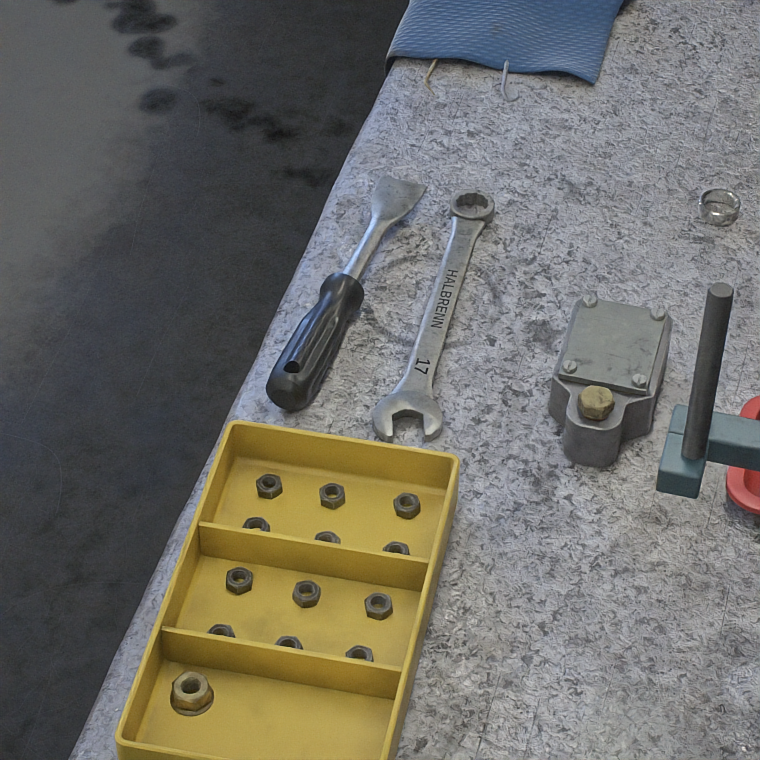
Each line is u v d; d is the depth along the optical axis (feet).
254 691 3.216
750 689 3.235
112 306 8.169
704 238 4.001
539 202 4.077
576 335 3.643
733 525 3.477
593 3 4.499
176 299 8.199
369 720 3.177
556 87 4.344
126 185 8.702
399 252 3.971
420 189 4.043
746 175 4.137
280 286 8.253
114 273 8.308
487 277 3.920
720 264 3.947
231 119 9.024
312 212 8.578
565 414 3.612
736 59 4.415
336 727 3.168
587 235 4.007
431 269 3.936
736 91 4.335
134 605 7.095
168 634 3.208
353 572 3.358
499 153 4.187
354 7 9.627
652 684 3.242
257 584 3.369
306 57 9.348
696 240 3.996
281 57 9.348
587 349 3.618
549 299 3.876
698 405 2.588
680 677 3.252
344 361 3.758
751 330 3.817
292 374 3.615
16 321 8.107
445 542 3.403
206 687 3.182
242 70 9.278
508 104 4.303
